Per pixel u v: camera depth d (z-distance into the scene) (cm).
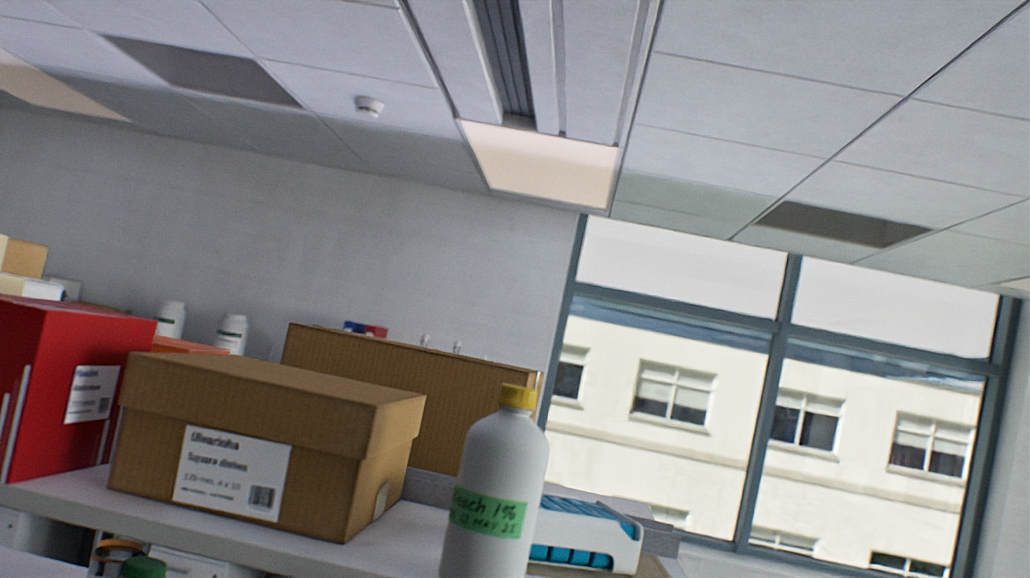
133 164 447.1
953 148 219.4
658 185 332.6
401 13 205.8
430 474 108.5
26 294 98.4
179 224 443.0
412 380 113.9
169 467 76.9
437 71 252.6
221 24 241.5
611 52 203.3
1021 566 400.7
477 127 300.9
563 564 83.8
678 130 254.7
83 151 449.8
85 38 283.6
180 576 359.0
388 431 82.4
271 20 229.2
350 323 396.0
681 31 182.7
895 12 153.8
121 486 77.1
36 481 74.7
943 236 317.0
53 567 141.0
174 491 76.6
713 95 218.4
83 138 450.2
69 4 249.1
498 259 429.2
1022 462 403.8
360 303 433.0
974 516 421.5
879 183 265.8
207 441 76.7
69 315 75.8
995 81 173.6
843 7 156.3
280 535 74.3
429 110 290.2
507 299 427.6
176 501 76.7
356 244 435.2
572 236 427.2
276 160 441.3
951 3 146.1
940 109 195.2
